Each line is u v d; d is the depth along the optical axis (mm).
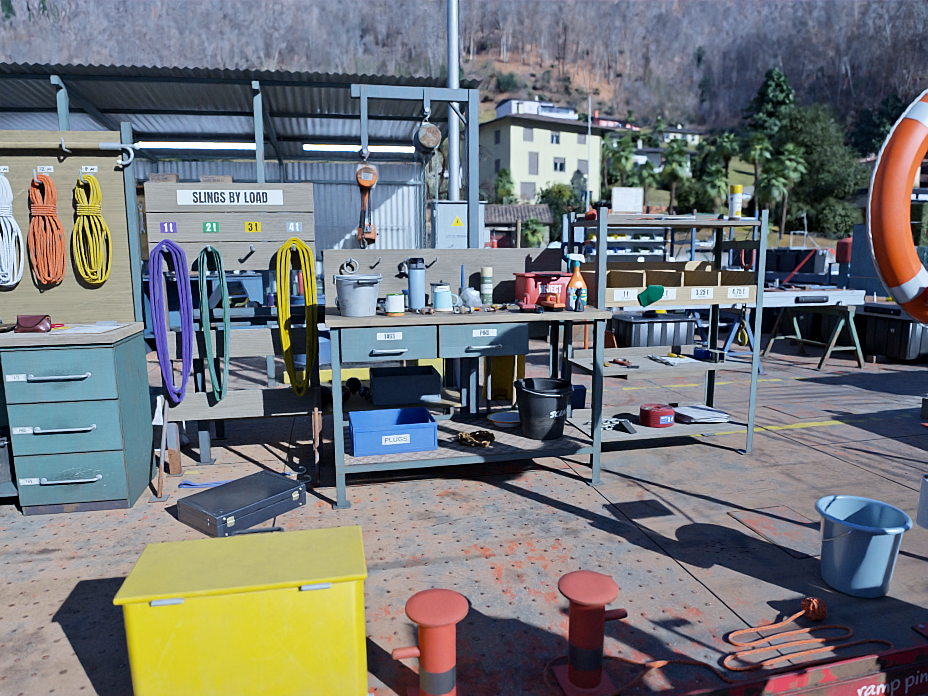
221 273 2946
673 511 2661
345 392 3572
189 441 3638
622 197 8273
